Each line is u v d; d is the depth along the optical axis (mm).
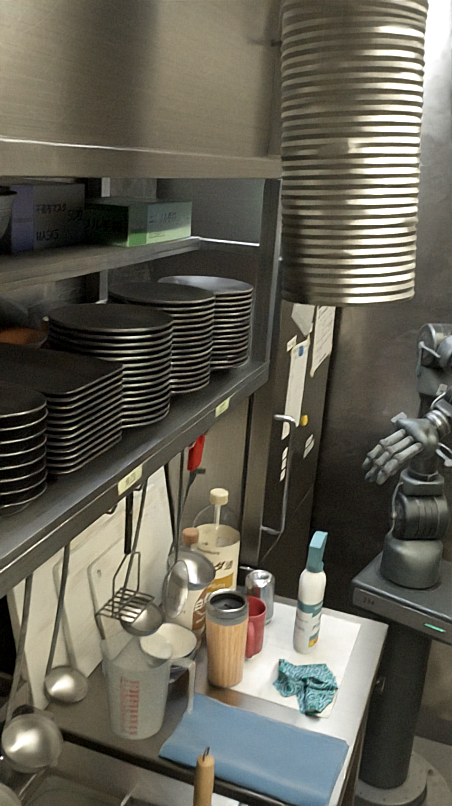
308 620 1581
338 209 854
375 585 1991
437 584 2016
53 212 1036
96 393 820
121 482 867
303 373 1987
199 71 953
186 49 907
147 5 753
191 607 1549
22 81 588
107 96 711
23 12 575
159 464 967
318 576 1574
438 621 1887
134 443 942
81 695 999
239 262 1683
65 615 1437
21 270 853
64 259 953
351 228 856
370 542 2474
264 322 1341
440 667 2507
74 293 1412
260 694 1484
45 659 1400
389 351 2287
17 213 955
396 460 1500
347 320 2306
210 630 1462
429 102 2068
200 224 1691
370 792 2177
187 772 1286
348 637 1685
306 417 2091
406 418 1583
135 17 735
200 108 975
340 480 2453
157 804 1197
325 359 2242
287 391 1858
